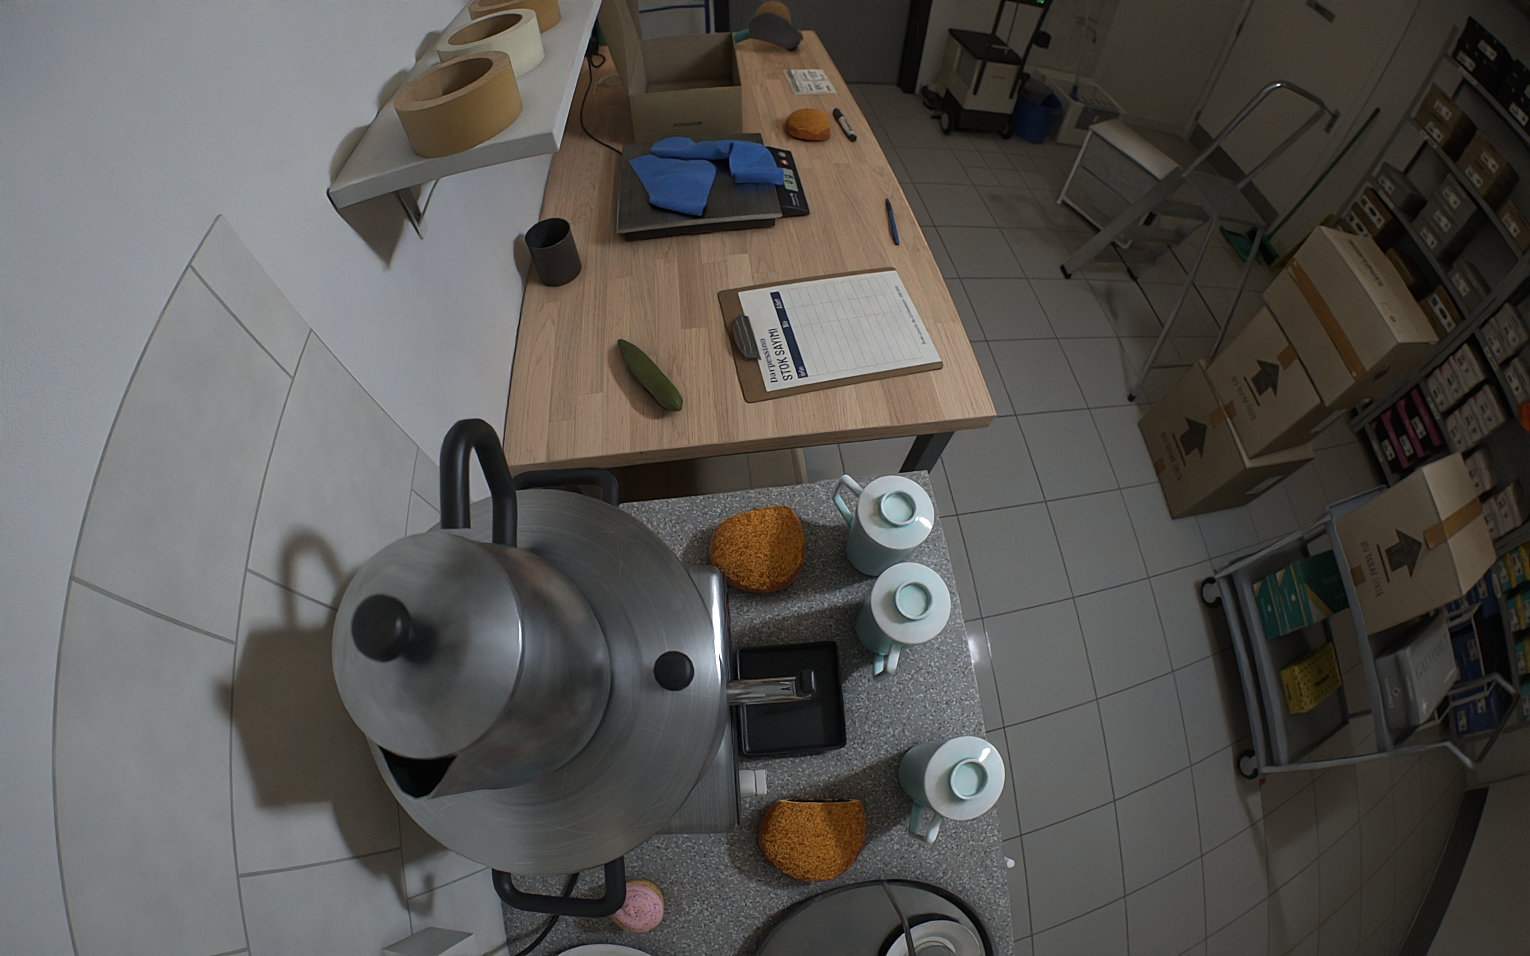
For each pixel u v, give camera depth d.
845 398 0.832
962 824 0.539
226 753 0.209
